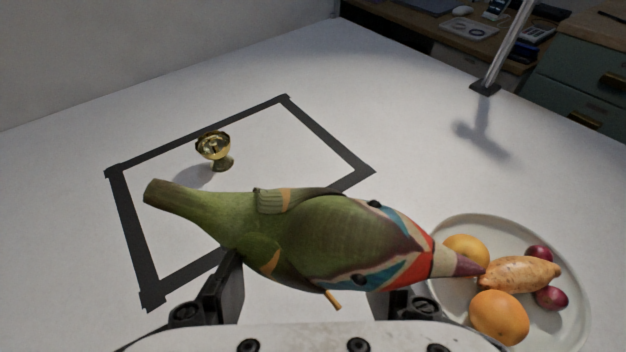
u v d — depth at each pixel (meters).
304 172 0.565
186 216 0.135
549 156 0.555
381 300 0.115
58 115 0.755
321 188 0.122
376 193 0.520
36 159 0.640
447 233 0.444
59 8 0.640
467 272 0.085
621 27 0.756
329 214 0.093
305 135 0.640
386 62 0.838
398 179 0.539
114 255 0.467
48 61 0.689
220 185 0.555
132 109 0.752
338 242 0.088
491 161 0.555
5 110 0.700
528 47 0.917
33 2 0.609
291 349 0.062
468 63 1.107
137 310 0.406
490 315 0.316
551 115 0.637
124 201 0.542
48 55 0.682
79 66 0.732
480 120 0.639
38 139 0.690
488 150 0.576
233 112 0.715
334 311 0.390
